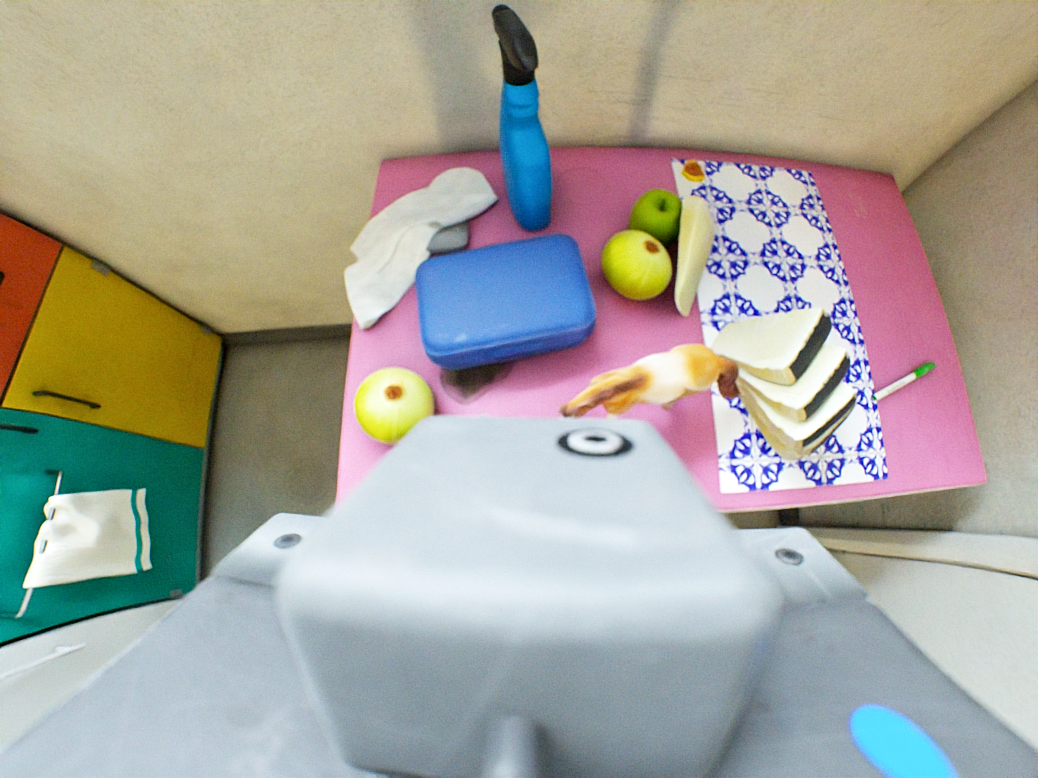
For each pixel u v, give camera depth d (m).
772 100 0.497
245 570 0.052
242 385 1.342
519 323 0.461
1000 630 0.472
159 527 0.969
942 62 0.409
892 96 0.454
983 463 0.502
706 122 0.554
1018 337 0.452
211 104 0.470
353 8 0.378
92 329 0.777
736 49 0.428
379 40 0.424
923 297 0.527
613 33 0.426
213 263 0.877
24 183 0.561
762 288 0.538
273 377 1.342
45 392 0.651
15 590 0.617
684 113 0.542
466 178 0.604
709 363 0.391
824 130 0.532
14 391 0.623
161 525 0.978
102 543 0.725
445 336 0.462
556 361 0.527
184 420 1.106
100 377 0.802
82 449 0.749
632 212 0.532
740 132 0.565
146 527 0.875
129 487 0.878
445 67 0.474
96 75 0.411
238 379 1.348
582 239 0.570
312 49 0.421
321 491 1.238
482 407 0.516
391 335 0.547
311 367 1.343
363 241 0.585
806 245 0.553
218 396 1.337
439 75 0.486
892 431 0.480
